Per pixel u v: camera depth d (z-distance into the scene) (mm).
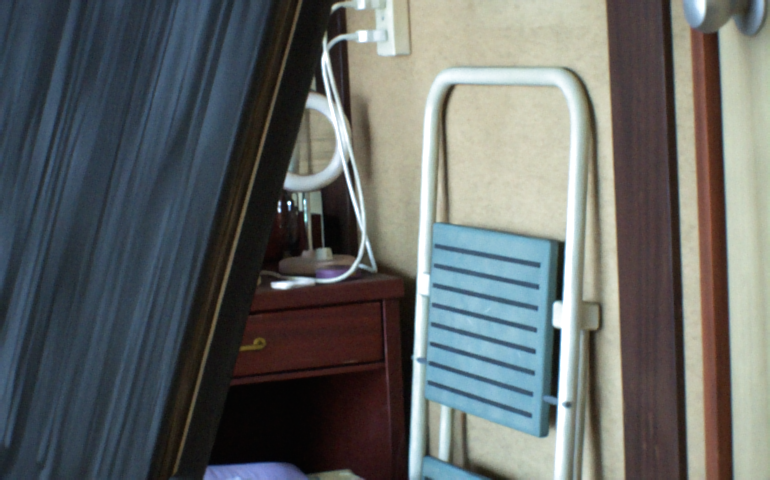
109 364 283
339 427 3045
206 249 276
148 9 276
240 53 271
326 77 2846
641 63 2279
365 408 2948
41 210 285
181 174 276
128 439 283
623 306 2362
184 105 275
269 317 2799
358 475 2993
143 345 281
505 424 2540
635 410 2356
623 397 2378
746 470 2182
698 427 2257
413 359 2798
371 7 2852
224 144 273
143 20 276
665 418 2296
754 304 2144
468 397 2628
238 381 2792
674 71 2241
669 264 2262
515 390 2512
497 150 2647
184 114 275
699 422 2255
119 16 277
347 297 2823
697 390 2253
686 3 2085
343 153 2861
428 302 2782
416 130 2868
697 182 2195
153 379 281
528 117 2562
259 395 3216
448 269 2689
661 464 2311
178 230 277
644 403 2336
